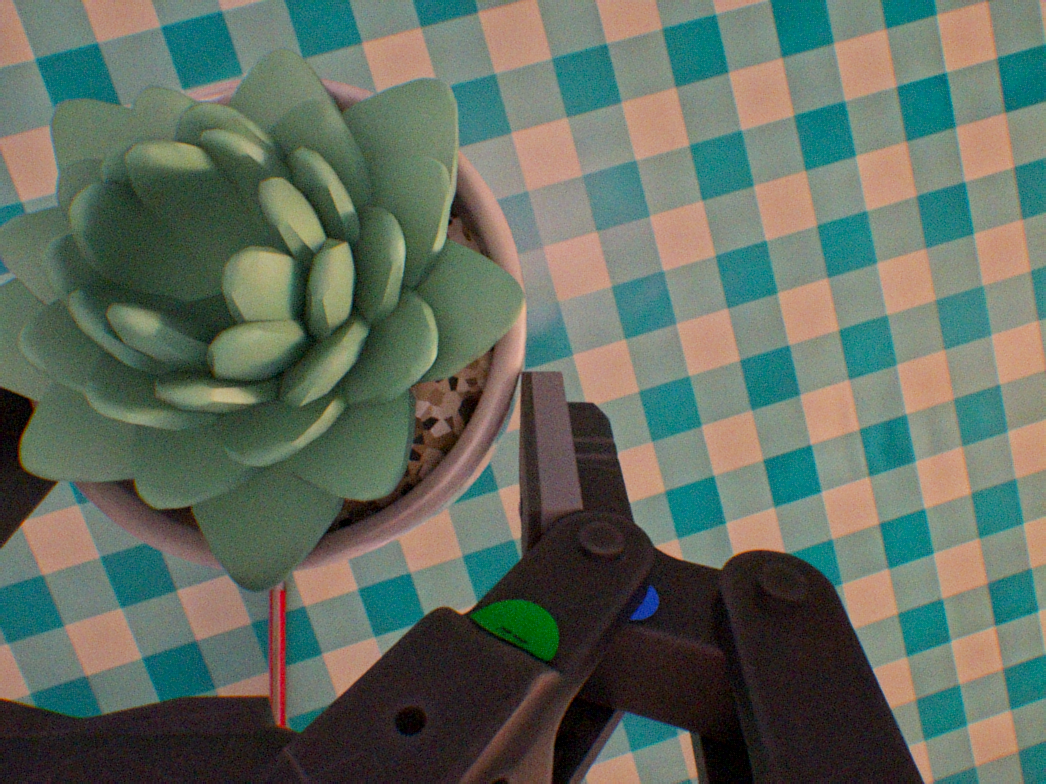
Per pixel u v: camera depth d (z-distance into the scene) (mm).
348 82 302
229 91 118
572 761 77
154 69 292
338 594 333
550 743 65
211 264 98
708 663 74
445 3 302
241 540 100
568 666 64
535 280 323
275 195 80
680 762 367
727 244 331
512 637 66
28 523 312
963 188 340
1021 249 348
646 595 78
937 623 373
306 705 339
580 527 81
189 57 293
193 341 83
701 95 320
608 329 330
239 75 296
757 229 331
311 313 87
